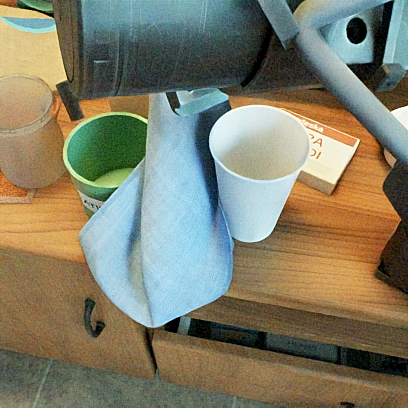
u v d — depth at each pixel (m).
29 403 0.830
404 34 0.126
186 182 0.345
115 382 0.850
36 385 0.847
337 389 0.603
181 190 0.344
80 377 0.854
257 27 0.106
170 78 0.112
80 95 0.114
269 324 0.588
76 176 0.356
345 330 0.584
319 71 0.102
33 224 0.415
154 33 0.099
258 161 0.393
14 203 0.427
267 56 0.111
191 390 0.842
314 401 0.670
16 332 0.678
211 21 0.102
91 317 0.559
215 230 0.397
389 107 0.493
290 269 0.391
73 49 0.106
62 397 0.836
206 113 0.364
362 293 0.380
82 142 0.394
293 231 0.411
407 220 0.300
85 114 0.487
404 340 0.577
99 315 0.548
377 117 0.105
